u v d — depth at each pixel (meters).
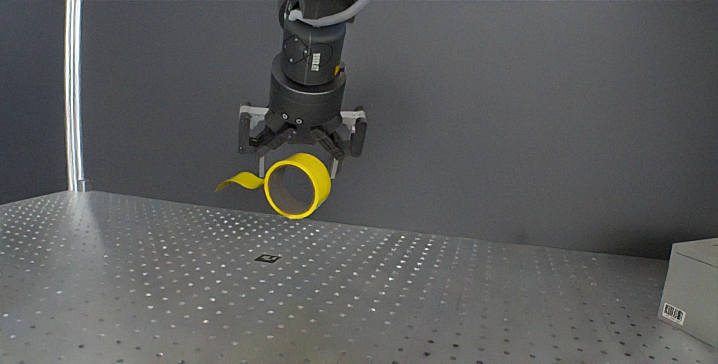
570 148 0.739
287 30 0.390
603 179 0.731
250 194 0.929
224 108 0.913
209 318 0.471
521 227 0.785
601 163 0.727
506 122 0.763
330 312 0.505
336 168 0.555
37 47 0.911
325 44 0.390
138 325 0.441
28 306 0.450
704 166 0.675
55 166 1.006
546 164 0.755
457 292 0.575
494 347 0.438
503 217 0.791
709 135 0.665
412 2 0.772
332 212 0.883
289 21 0.392
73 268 0.571
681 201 0.696
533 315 0.511
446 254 0.725
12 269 0.544
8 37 0.836
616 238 0.739
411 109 0.806
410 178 0.828
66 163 1.037
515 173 0.773
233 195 0.941
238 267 0.625
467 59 0.763
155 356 0.388
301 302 0.527
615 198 0.730
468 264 0.681
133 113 0.985
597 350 0.429
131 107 0.984
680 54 0.658
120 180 1.028
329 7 0.367
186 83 0.930
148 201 0.982
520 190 0.775
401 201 0.840
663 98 0.679
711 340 0.423
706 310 0.432
